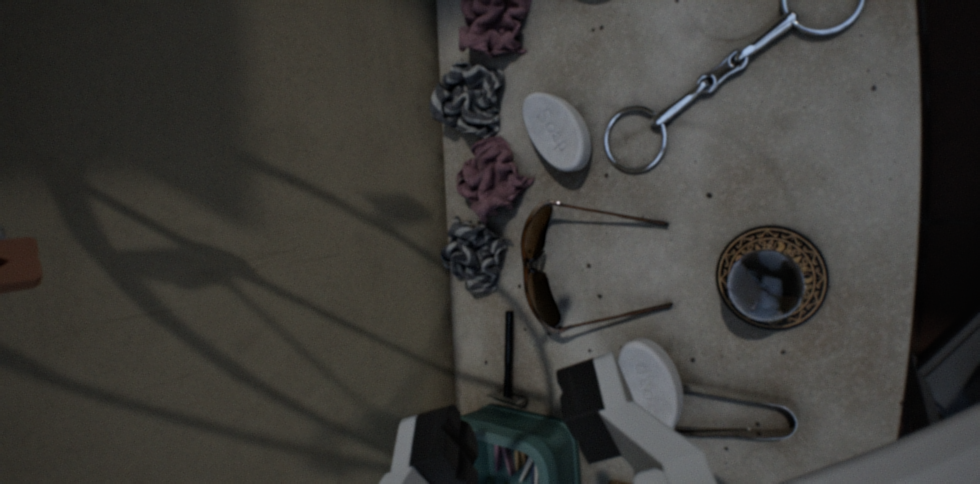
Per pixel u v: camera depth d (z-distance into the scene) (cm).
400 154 58.8
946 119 88.2
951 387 80.5
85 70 33.2
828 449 39.9
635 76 47.1
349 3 52.1
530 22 53.3
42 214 31.5
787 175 40.1
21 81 29.8
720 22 41.8
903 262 35.5
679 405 44.3
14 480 29.2
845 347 38.6
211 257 41.8
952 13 84.5
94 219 34.4
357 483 55.1
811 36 37.7
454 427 12.3
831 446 39.8
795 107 39.1
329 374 51.9
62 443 32.3
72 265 33.2
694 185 44.9
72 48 32.4
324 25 49.8
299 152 48.3
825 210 38.6
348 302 53.6
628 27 46.9
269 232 46.1
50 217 32.0
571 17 50.3
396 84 58.0
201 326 41.2
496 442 49.6
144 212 37.3
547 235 55.0
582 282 53.0
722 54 42.1
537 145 51.6
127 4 35.2
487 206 55.1
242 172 43.7
